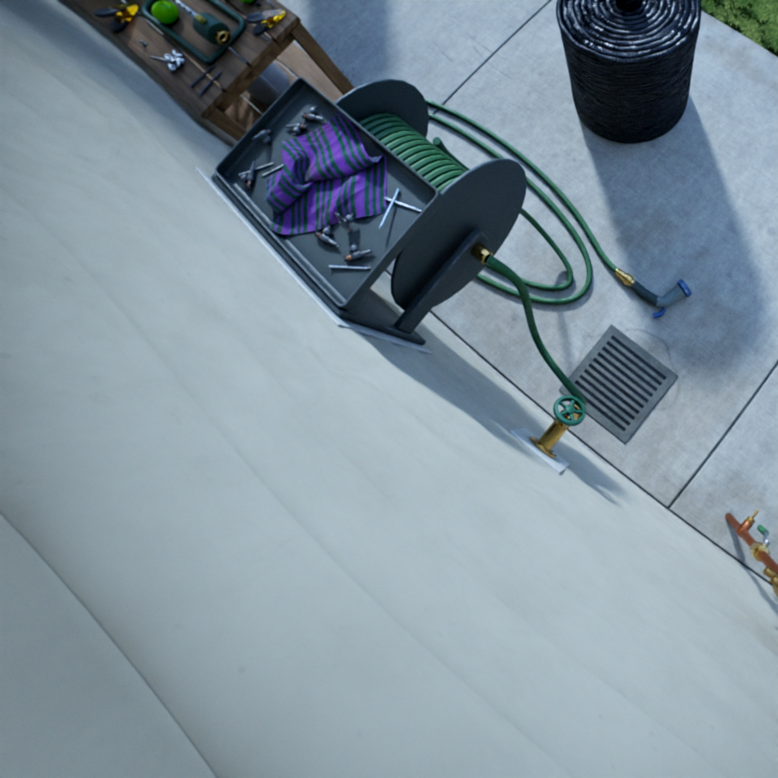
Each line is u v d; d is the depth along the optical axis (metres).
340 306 0.731
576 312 1.722
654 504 1.420
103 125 0.592
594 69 1.477
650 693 0.378
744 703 0.476
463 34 2.007
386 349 0.816
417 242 0.872
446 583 0.332
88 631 0.151
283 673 0.183
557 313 1.722
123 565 0.177
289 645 0.195
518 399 1.445
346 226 0.769
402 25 2.032
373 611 0.248
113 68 0.965
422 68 1.972
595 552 0.647
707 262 1.755
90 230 0.363
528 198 1.822
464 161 1.864
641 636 0.484
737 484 1.578
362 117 0.982
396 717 0.200
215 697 0.162
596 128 1.822
